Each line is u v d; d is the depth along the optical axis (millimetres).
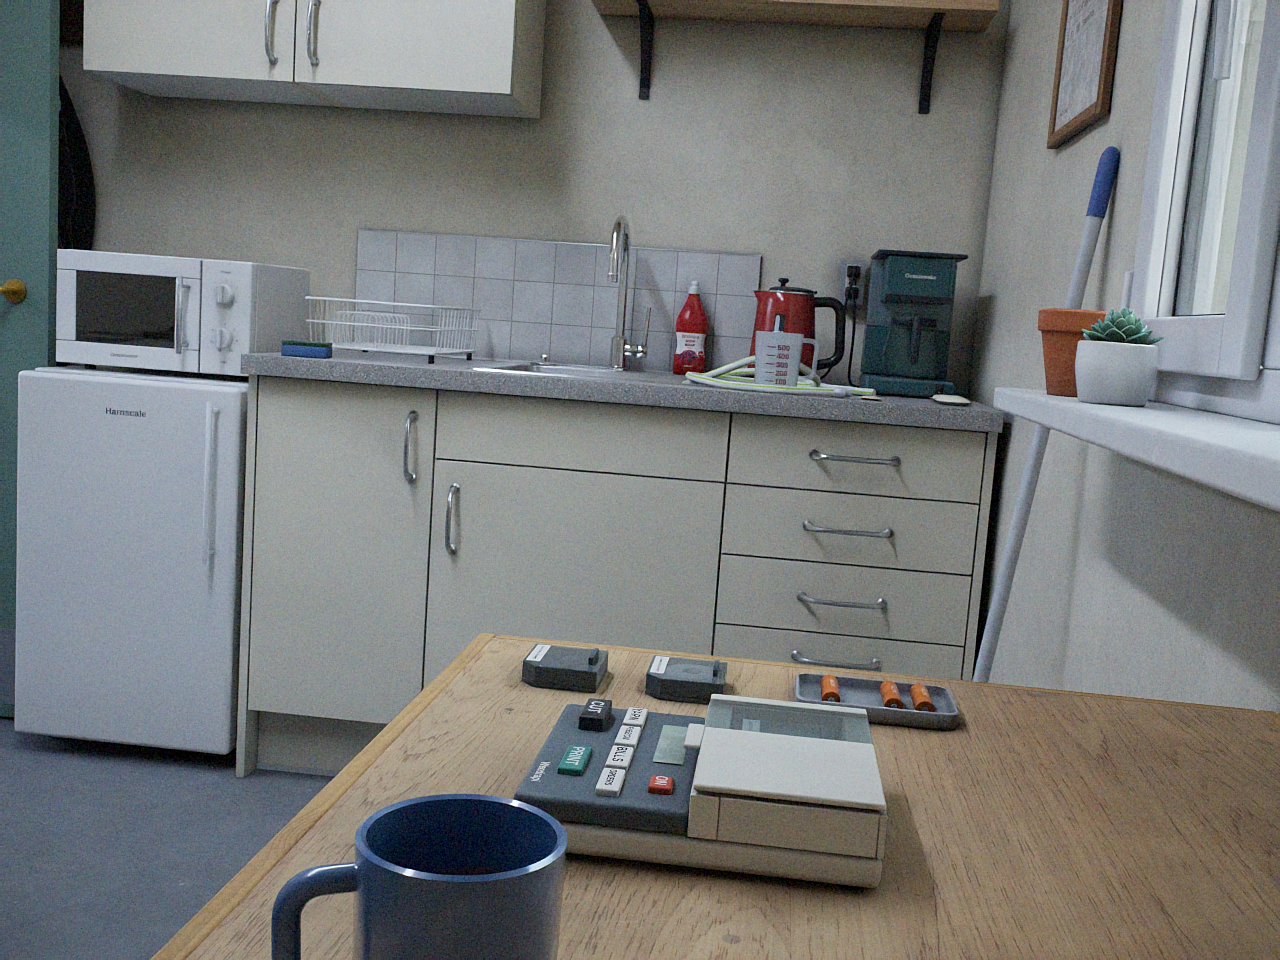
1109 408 1255
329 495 2619
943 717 959
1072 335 1471
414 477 2591
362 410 2590
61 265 2747
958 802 815
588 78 3033
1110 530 1664
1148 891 701
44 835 2371
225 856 2333
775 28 2972
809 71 2974
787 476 2509
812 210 3011
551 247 3081
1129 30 1792
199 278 2717
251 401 2614
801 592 2529
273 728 2762
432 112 3084
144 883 2208
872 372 2882
